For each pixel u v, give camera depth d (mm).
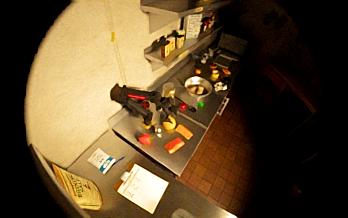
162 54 1042
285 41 2262
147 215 770
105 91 917
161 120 1229
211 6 1012
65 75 624
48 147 695
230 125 2357
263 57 2671
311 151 1867
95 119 954
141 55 1056
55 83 595
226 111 2558
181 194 865
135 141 1080
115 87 983
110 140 1066
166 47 1003
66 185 554
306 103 1497
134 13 794
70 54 596
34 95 518
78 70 675
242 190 1690
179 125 1182
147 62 1165
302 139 2269
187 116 1281
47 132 657
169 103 911
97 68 775
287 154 2060
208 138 2160
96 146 1022
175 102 1384
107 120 1067
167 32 1192
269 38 2373
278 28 2140
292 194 1230
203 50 2162
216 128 2294
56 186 266
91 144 1031
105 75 852
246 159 1976
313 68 2199
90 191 703
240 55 2440
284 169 1893
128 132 1125
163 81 1557
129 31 838
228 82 1596
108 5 626
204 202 842
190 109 1336
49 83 567
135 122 1193
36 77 494
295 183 1362
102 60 778
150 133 1136
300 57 2259
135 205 800
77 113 794
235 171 1852
